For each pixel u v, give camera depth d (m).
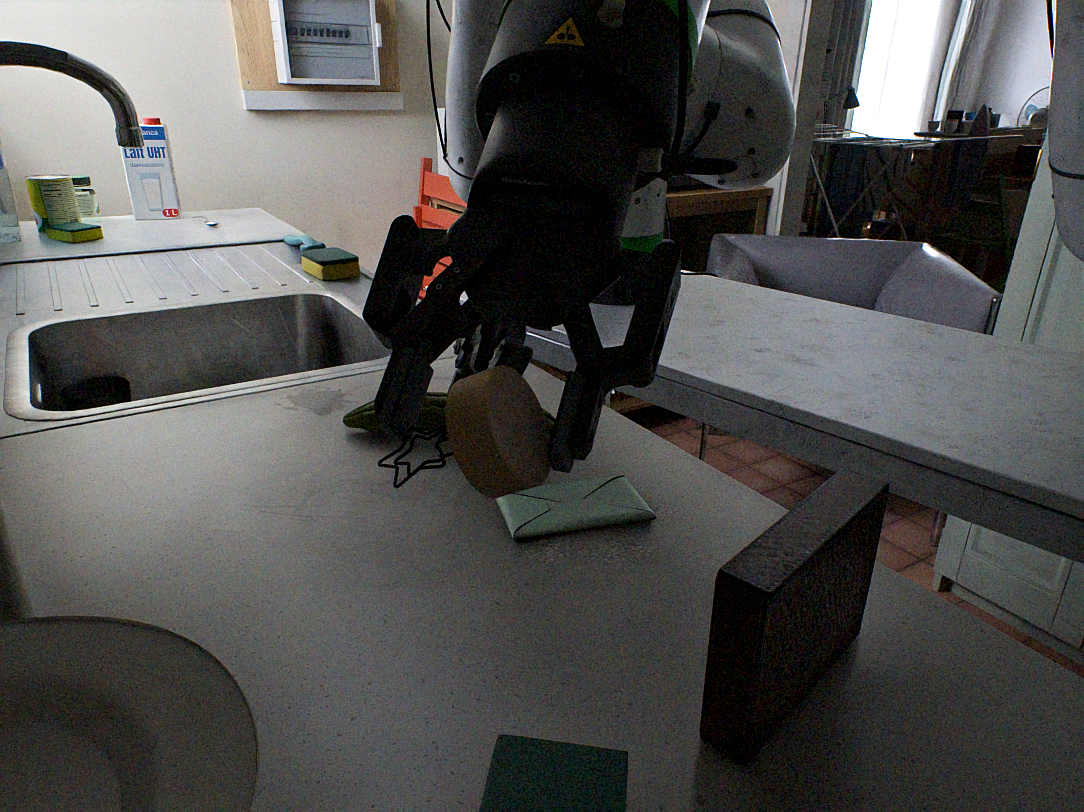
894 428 0.711
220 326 1.084
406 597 0.461
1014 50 7.021
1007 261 3.842
